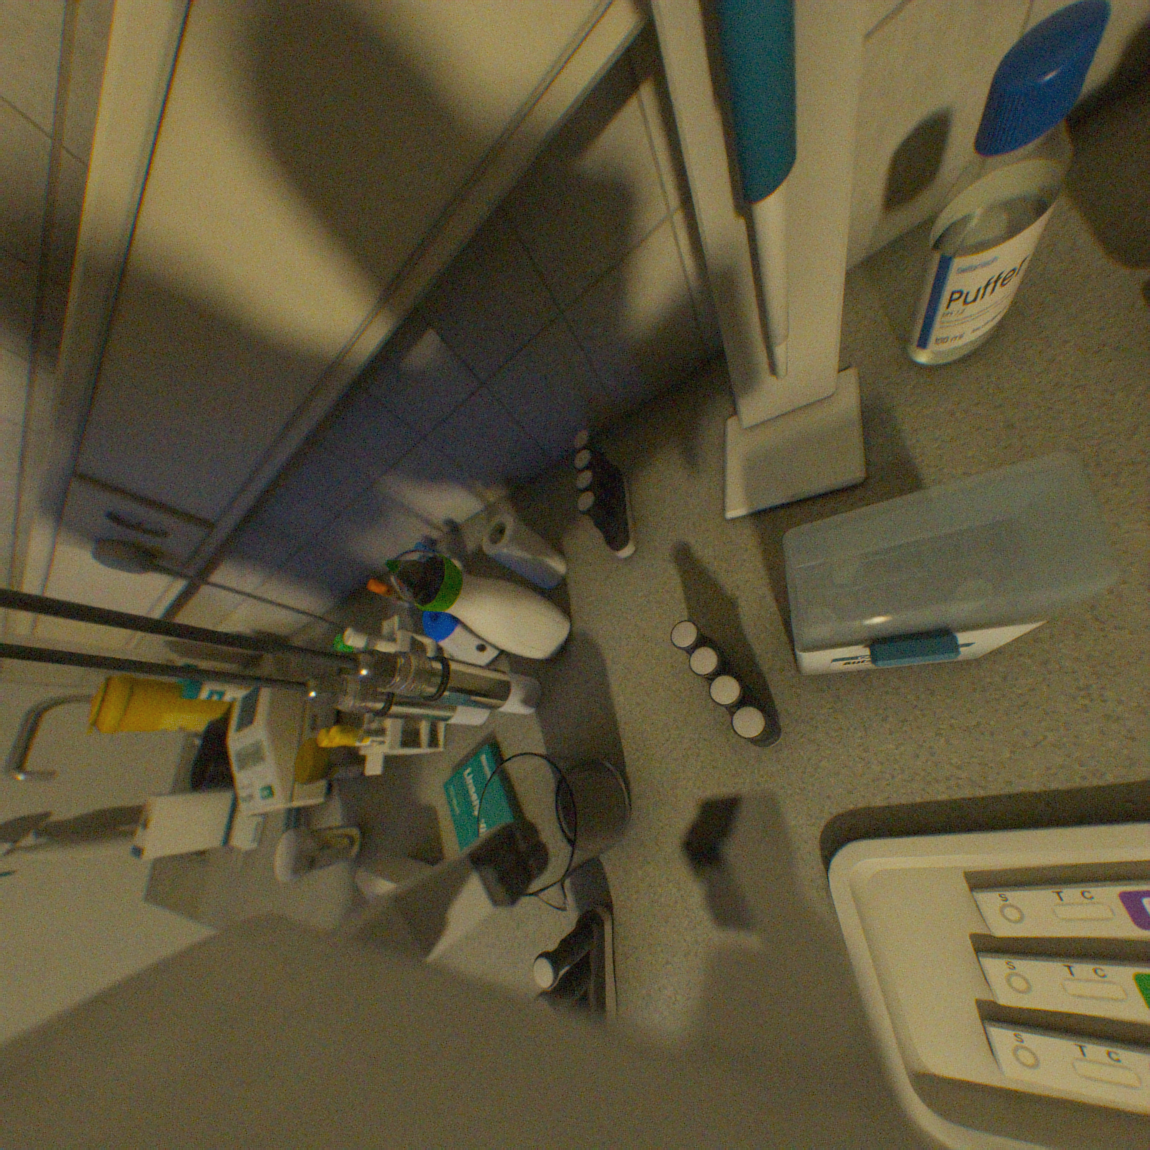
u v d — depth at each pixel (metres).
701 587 0.276
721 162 0.148
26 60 0.162
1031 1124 0.145
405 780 0.429
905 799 0.189
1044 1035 0.147
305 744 0.428
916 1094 0.159
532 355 0.297
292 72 0.147
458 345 0.285
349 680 0.266
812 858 0.205
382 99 0.154
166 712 0.625
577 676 0.322
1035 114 0.136
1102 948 0.147
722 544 0.274
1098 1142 0.136
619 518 0.293
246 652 0.807
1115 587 0.166
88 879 0.869
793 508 0.251
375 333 0.232
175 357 0.234
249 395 0.260
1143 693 0.156
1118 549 0.168
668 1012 0.229
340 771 0.438
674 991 0.229
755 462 0.264
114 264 0.192
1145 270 0.182
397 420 0.337
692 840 0.056
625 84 0.183
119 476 0.311
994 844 0.161
